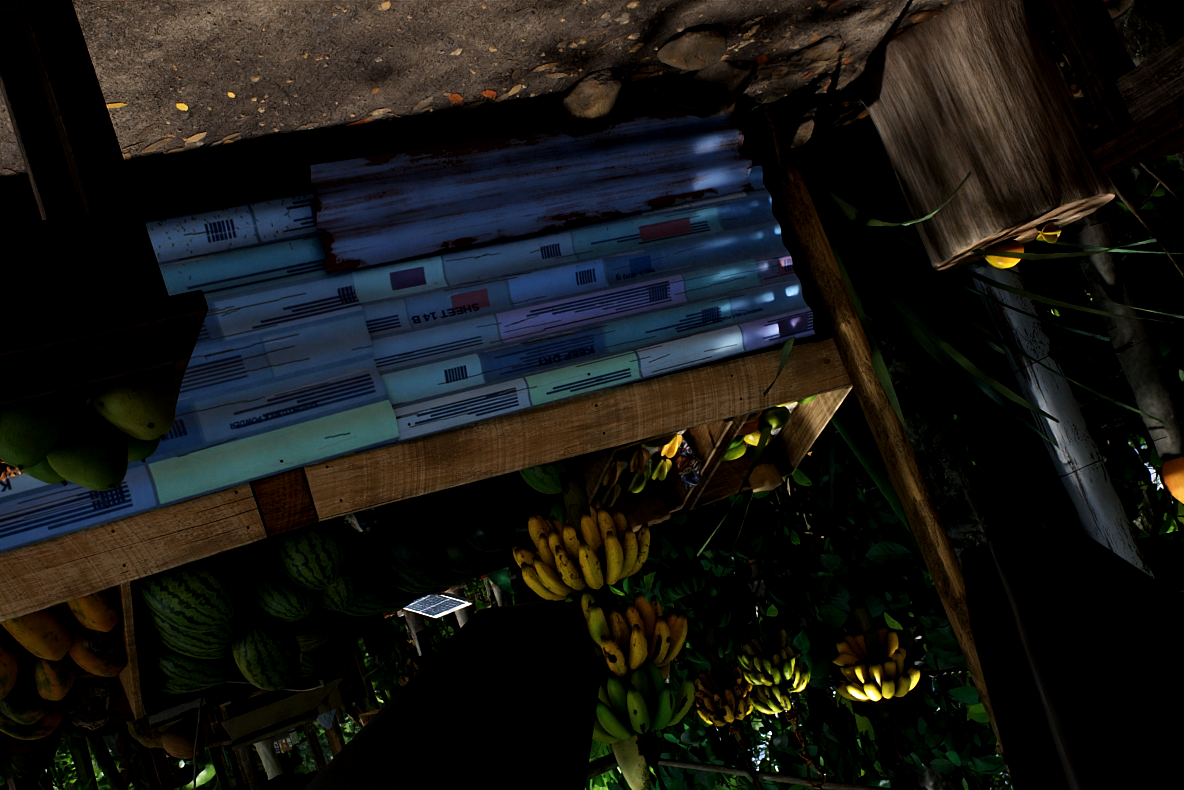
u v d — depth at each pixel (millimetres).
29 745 3598
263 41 2177
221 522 2562
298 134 2595
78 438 1149
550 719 79
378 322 2805
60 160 1496
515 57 2616
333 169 2743
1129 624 71
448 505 3150
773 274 3338
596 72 2842
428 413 2803
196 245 2655
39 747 3614
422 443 2801
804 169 4039
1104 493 4084
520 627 87
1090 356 5770
